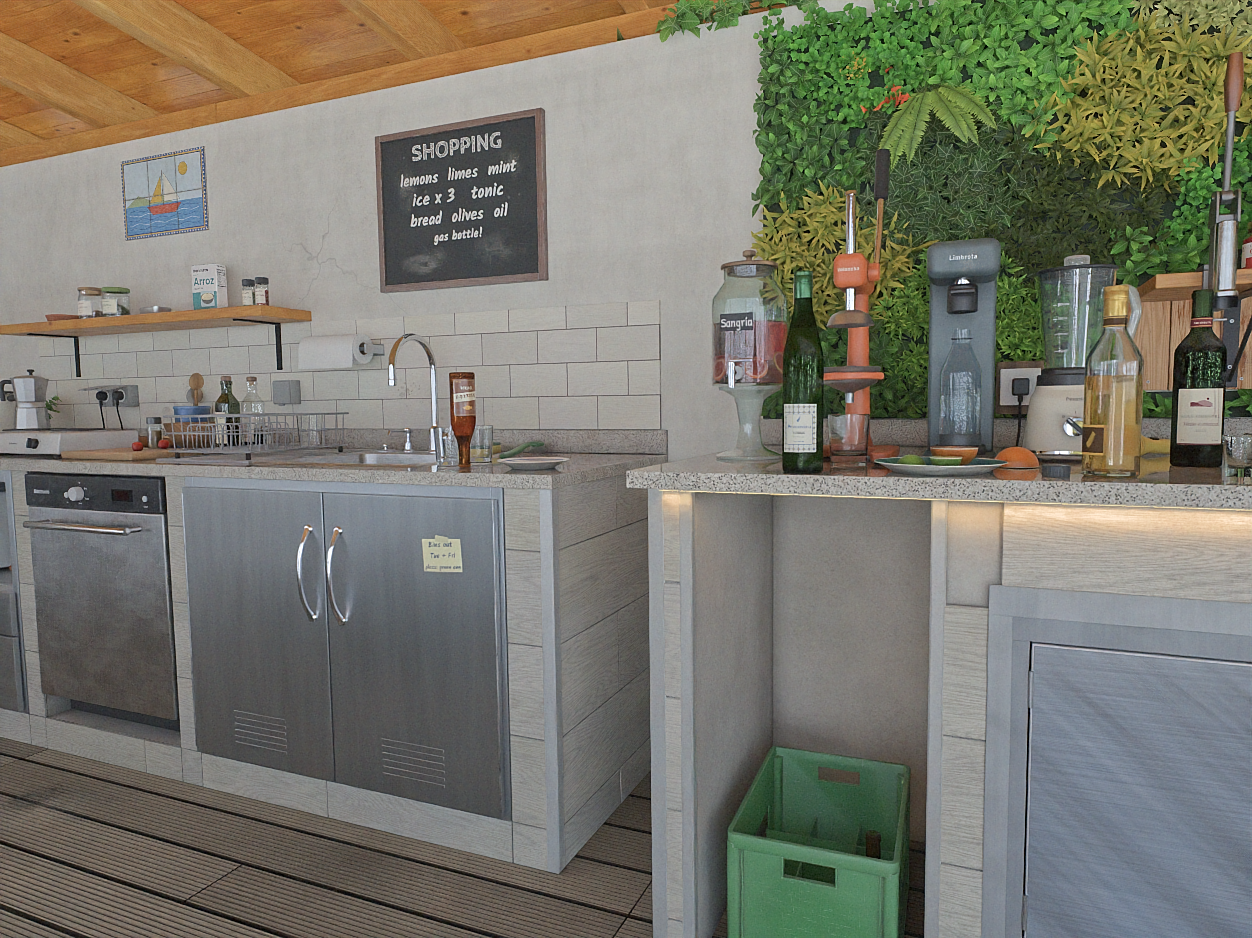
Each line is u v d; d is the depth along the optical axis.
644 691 2.245
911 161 1.986
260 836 1.976
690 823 1.463
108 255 3.184
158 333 3.095
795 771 1.807
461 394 1.888
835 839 1.786
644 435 2.327
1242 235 1.740
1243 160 1.717
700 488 1.375
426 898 1.720
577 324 2.396
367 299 2.703
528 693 1.793
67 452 2.450
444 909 1.682
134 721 2.442
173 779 2.283
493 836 1.860
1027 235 1.880
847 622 1.943
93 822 2.053
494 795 1.823
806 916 1.425
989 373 1.585
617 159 2.315
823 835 1.795
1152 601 1.149
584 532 1.883
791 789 1.814
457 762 1.857
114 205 3.148
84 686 2.389
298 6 2.749
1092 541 1.177
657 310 2.294
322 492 1.959
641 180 2.292
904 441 2.050
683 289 2.268
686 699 1.447
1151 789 1.170
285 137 2.787
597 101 2.325
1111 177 1.791
